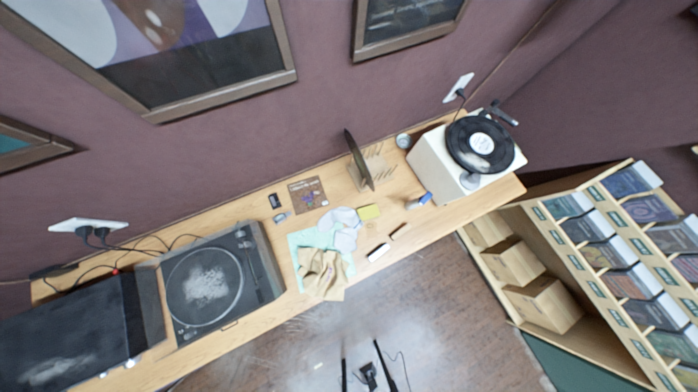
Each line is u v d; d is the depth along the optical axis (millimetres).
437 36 421
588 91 830
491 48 586
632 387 856
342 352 1351
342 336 1379
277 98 404
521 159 646
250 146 505
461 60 574
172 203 584
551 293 1192
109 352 496
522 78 937
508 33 556
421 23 382
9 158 272
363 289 1477
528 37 623
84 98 263
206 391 1247
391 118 712
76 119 281
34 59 213
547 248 1272
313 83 410
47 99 247
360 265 709
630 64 709
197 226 716
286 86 387
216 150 463
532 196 954
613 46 726
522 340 1437
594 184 805
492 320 1465
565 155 992
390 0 315
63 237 504
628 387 871
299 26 299
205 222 722
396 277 1515
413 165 798
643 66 687
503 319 1471
